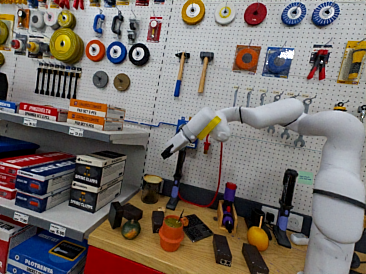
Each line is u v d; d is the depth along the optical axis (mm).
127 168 1031
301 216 799
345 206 401
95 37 1084
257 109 537
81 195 680
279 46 854
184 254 543
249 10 868
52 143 1152
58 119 695
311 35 825
